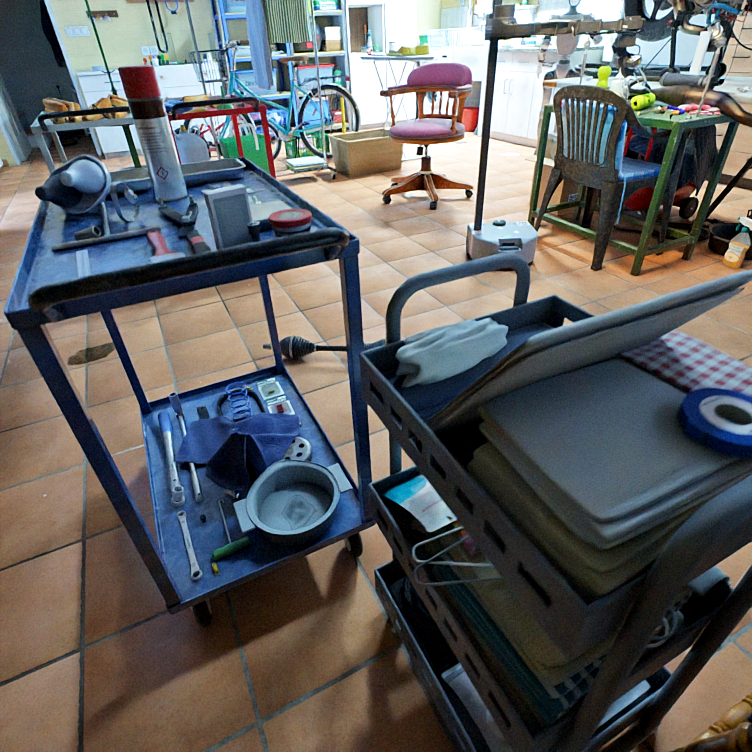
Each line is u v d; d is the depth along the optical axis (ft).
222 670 3.178
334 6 18.399
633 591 1.227
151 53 17.664
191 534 3.582
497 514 1.402
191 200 3.072
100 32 16.775
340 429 5.082
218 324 7.079
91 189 2.973
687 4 8.431
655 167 7.897
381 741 2.825
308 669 3.162
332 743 2.826
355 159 13.881
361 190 12.886
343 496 3.821
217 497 3.863
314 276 8.365
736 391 1.416
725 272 7.854
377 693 3.032
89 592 3.670
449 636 2.124
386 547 3.891
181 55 18.111
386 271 8.420
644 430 1.380
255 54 12.342
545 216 9.236
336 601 3.536
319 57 20.221
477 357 2.131
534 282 7.826
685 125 6.607
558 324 2.549
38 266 2.371
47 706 3.044
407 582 3.083
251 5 11.507
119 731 2.918
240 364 6.188
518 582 1.414
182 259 1.765
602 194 7.666
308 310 7.329
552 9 16.334
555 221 9.045
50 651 3.321
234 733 2.890
